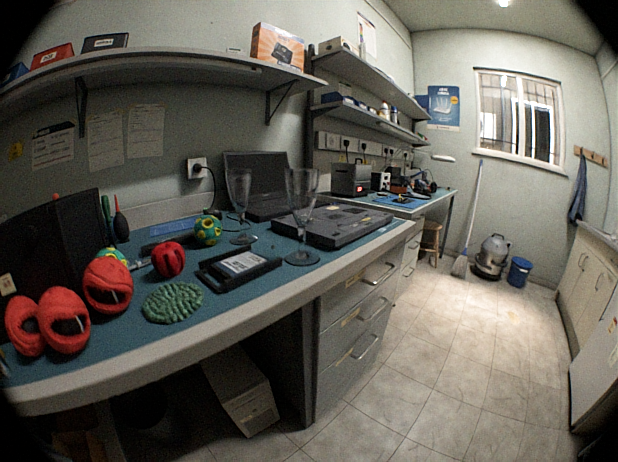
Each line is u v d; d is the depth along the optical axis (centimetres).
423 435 58.1
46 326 8.2
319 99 112.3
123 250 42.8
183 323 23.4
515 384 65.1
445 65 171.0
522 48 89.3
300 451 57.0
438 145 215.9
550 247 139.4
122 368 14.2
